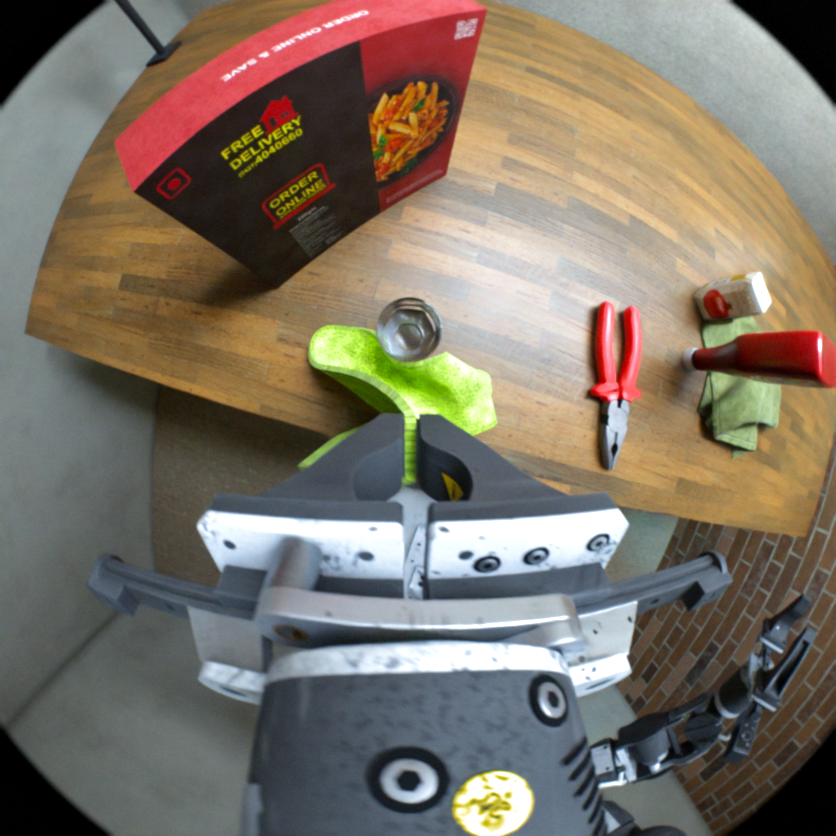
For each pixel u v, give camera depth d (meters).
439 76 0.137
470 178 0.294
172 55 0.220
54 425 0.550
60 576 0.543
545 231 0.304
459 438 0.111
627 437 0.335
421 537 0.682
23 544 0.401
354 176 0.209
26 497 0.436
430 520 0.062
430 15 0.083
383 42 0.092
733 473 0.354
